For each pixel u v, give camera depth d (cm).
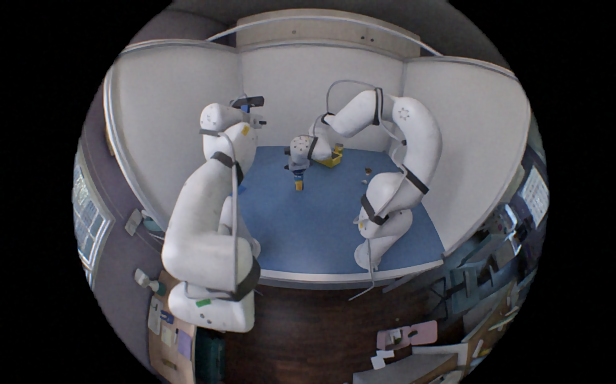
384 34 62.7
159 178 40.9
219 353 52.5
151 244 59.6
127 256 33.3
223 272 14.0
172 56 21.8
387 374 34.7
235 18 62.9
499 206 116.9
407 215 35.6
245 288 15.0
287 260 56.9
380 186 29.3
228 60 65.9
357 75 88.9
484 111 22.7
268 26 63.1
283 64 85.0
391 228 35.1
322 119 43.9
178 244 12.7
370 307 101.7
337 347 75.4
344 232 67.8
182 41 19.7
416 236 64.2
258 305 102.6
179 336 32.3
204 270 13.0
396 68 77.3
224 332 74.6
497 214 107.5
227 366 48.0
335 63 83.5
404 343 60.7
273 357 66.2
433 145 20.4
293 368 59.2
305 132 128.5
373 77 87.9
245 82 93.8
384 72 82.7
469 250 124.9
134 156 24.9
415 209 78.8
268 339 79.3
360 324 90.4
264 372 52.3
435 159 22.4
